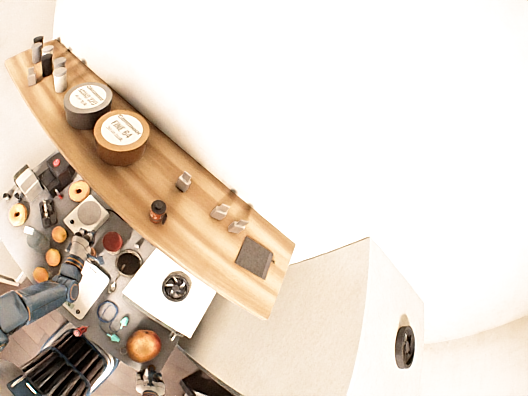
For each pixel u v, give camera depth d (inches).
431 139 8.43
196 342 25.61
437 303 16.87
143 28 9.80
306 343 12.12
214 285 13.05
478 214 9.13
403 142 9.38
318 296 14.89
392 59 6.93
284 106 11.03
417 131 8.60
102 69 13.40
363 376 8.09
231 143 14.32
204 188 16.12
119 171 12.46
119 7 8.65
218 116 13.15
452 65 5.45
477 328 16.90
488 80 4.61
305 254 19.77
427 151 8.95
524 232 7.02
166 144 15.78
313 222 16.39
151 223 12.45
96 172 11.36
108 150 10.91
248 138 13.50
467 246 10.97
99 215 26.93
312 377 9.46
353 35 6.98
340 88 9.10
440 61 5.70
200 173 16.53
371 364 8.82
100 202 29.50
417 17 4.88
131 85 13.74
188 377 47.46
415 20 5.04
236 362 15.89
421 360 12.60
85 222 25.05
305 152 12.55
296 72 9.42
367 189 12.37
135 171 13.22
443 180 9.40
